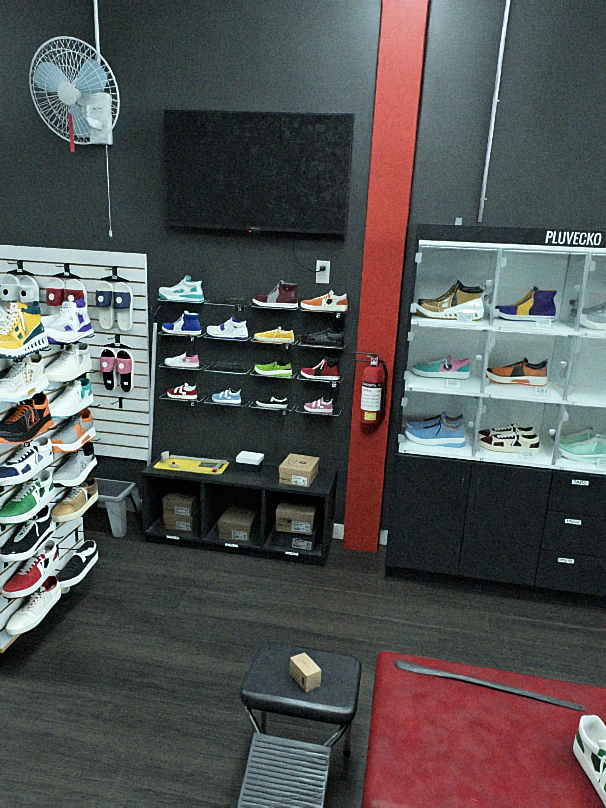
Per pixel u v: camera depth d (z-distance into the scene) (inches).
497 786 60.95
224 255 131.00
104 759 82.34
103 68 125.50
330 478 133.32
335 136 117.57
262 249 129.16
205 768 81.62
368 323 124.42
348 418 135.51
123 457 147.86
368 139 119.71
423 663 77.56
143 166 129.21
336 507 141.77
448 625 113.57
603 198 114.96
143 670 98.61
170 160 124.56
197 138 122.43
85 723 87.97
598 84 110.41
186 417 142.79
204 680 97.04
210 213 125.88
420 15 108.55
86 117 121.19
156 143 127.46
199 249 131.67
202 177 124.26
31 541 91.71
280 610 115.48
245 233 128.94
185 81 123.19
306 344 132.83
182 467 134.85
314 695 73.41
